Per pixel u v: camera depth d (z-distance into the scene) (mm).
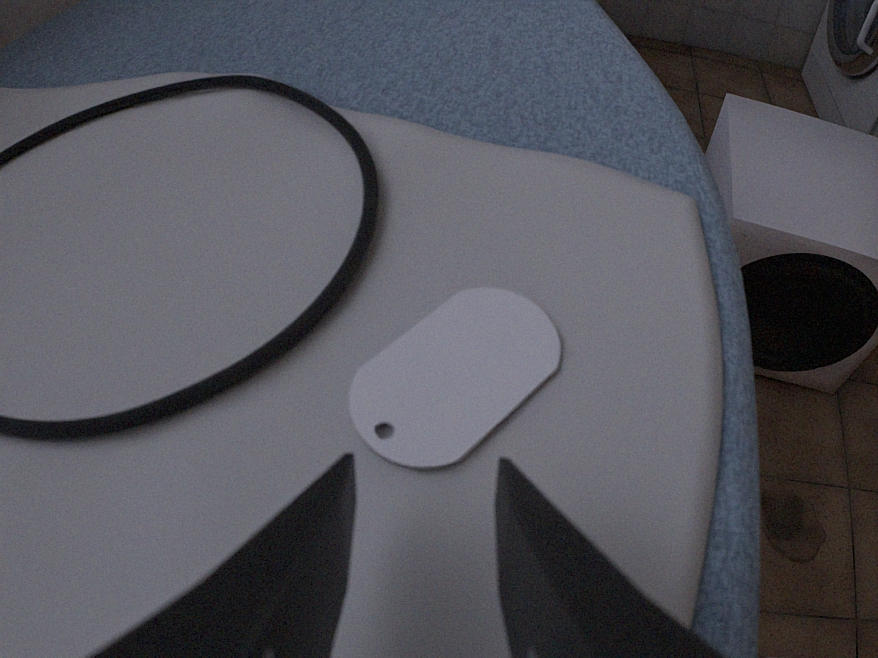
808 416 1060
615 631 56
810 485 977
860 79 1362
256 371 127
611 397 123
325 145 175
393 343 130
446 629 97
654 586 100
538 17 228
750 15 1754
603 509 109
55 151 182
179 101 193
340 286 138
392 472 115
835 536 915
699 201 161
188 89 192
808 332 1006
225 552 104
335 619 82
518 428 120
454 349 130
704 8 1788
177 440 118
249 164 172
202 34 228
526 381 125
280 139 177
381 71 203
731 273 147
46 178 173
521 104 189
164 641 51
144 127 185
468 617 98
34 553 103
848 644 801
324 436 120
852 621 822
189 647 51
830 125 1011
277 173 169
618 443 117
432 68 203
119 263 150
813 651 802
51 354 132
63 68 221
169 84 192
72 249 153
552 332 132
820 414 1061
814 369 1037
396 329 135
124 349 133
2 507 107
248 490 112
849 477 979
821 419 1055
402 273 145
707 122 1625
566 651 58
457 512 110
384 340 134
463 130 180
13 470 112
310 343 133
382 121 177
